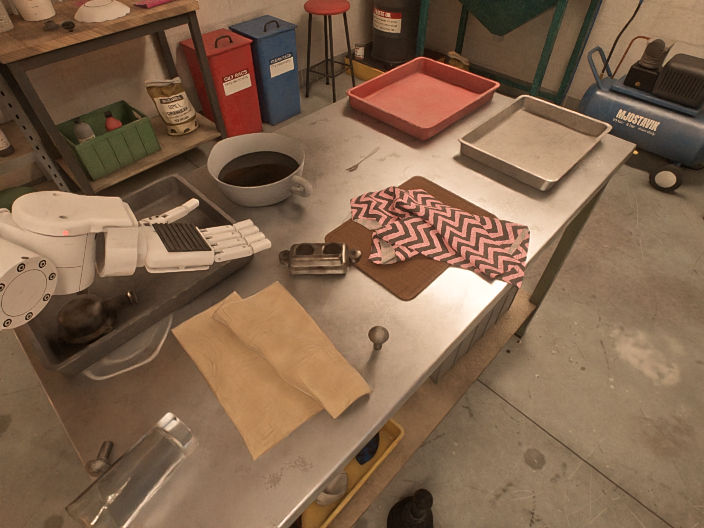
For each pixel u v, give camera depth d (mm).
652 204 2225
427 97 1199
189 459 536
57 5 1861
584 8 2466
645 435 1401
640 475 1316
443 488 1300
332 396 573
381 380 609
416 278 735
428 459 1359
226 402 586
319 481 517
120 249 482
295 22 2865
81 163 2029
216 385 604
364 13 3272
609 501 1268
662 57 2112
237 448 545
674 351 1619
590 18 2397
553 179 870
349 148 1028
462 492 1291
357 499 1087
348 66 3002
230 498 505
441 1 3079
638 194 2284
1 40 1573
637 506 1257
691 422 1429
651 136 2227
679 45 2243
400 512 1130
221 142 936
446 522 1237
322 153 1014
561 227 831
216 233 615
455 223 803
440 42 3269
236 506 499
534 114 1128
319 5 2628
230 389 600
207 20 2429
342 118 1129
